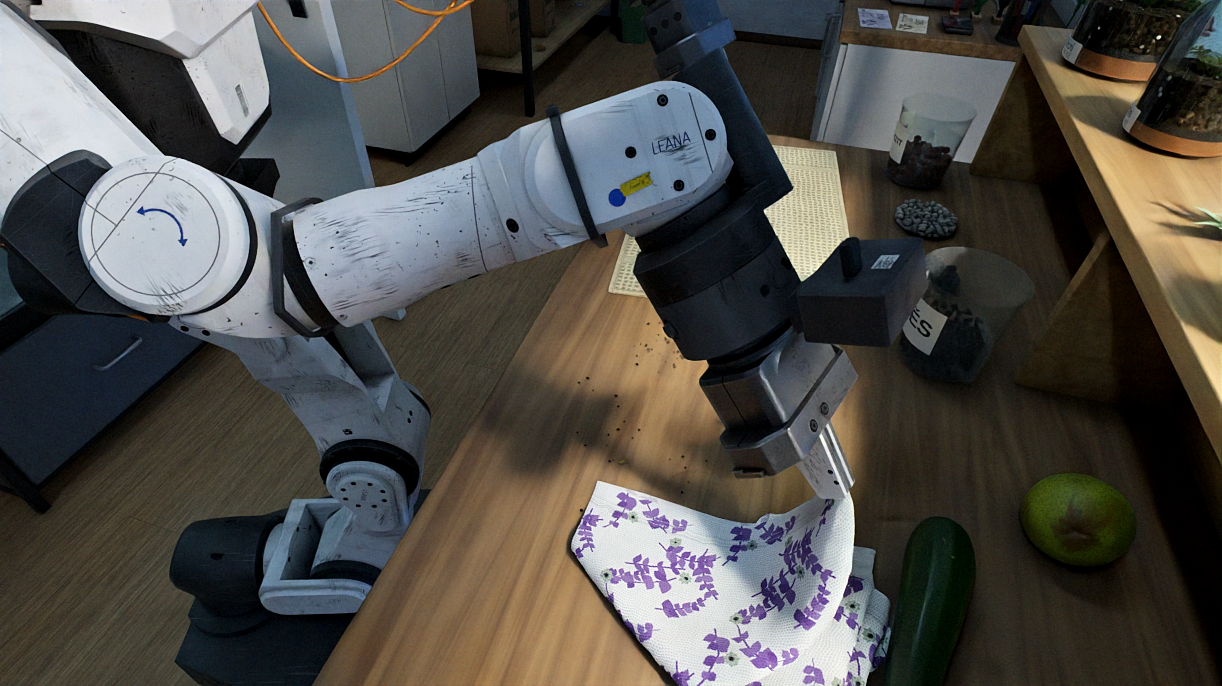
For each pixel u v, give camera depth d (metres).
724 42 0.675
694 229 0.372
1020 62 0.940
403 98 2.713
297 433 1.806
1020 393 0.699
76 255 0.320
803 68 3.943
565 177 0.334
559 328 0.768
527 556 0.551
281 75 1.663
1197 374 0.414
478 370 1.998
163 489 1.666
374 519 0.978
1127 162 0.618
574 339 0.754
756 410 0.394
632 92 0.334
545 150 0.330
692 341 0.394
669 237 0.377
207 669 1.181
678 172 0.340
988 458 0.634
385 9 2.480
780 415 0.389
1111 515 0.505
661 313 0.403
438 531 0.567
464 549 0.555
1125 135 0.662
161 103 0.543
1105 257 0.592
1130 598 0.530
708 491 0.602
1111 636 0.507
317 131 1.743
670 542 0.559
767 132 3.274
